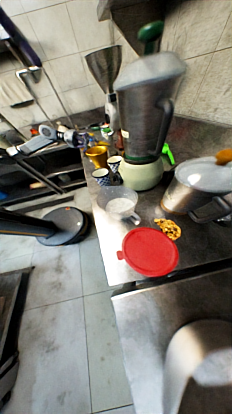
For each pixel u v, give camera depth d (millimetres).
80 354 656
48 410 557
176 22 403
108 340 673
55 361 655
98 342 675
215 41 330
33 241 1237
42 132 522
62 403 563
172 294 220
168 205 304
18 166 1074
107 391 563
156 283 244
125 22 431
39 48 777
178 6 379
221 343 119
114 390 562
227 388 149
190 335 144
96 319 742
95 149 526
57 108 1103
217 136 408
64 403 562
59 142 1033
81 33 761
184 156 531
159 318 202
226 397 146
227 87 347
